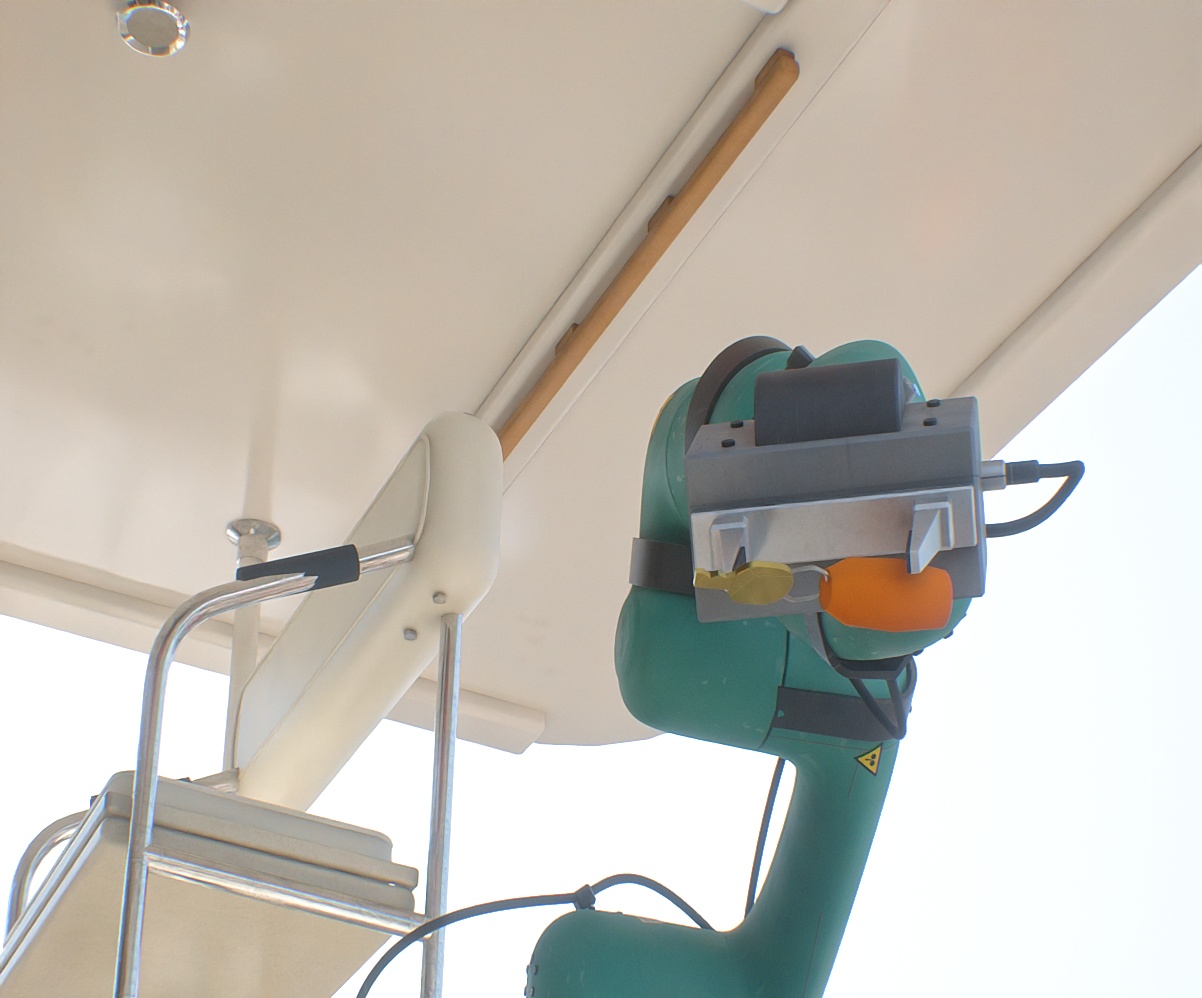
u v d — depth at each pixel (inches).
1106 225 126.31
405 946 59.06
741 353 53.83
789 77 114.28
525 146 123.62
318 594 127.19
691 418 54.11
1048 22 114.57
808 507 44.48
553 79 119.48
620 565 156.05
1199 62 116.22
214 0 116.22
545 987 60.81
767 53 115.24
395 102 121.43
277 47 118.64
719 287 132.18
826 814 59.21
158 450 147.97
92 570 159.93
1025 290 131.04
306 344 138.36
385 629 118.20
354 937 113.54
